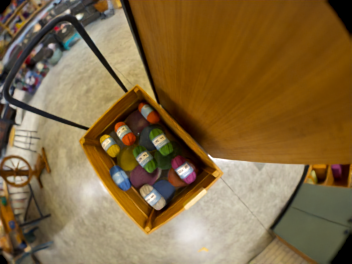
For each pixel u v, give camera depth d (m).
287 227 0.388
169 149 0.447
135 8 0.157
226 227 0.638
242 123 0.222
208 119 0.358
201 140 0.614
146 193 0.409
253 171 0.721
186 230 0.660
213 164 0.372
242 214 0.650
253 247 0.537
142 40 0.274
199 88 0.268
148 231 0.331
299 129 0.096
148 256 0.606
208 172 0.439
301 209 0.385
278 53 0.067
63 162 0.829
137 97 0.529
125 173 0.478
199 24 0.118
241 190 0.699
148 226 0.341
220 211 0.677
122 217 0.705
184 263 0.571
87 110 0.925
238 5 0.056
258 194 0.673
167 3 0.109
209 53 0.156
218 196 0.706
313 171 0.506
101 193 0.754
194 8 0.095
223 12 0.076
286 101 0.097
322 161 0.065
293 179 0.648
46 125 0.952
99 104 0.926
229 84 0.176
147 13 0.157
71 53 1.262
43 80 1.225
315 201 0.294
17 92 1.078
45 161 0.804
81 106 0.944
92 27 1.459
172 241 0.642
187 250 0.610
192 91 0.308
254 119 0.180
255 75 0.118
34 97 1.156
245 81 0.141
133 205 0.419
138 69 0.981
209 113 0.323
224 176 0.735
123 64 1.016
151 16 0.160
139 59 1.014
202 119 0.399
